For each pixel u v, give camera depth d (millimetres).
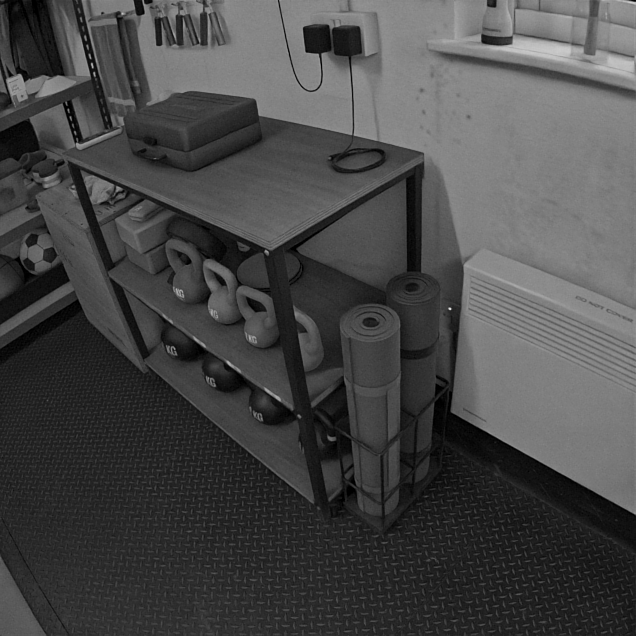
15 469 1538
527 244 978
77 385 1828
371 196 926
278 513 1372
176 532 1345
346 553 1263
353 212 1289
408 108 999
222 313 1213
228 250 1524
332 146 1047
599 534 1200
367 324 967
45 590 1206
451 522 1298
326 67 1083
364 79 1032
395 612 1129
